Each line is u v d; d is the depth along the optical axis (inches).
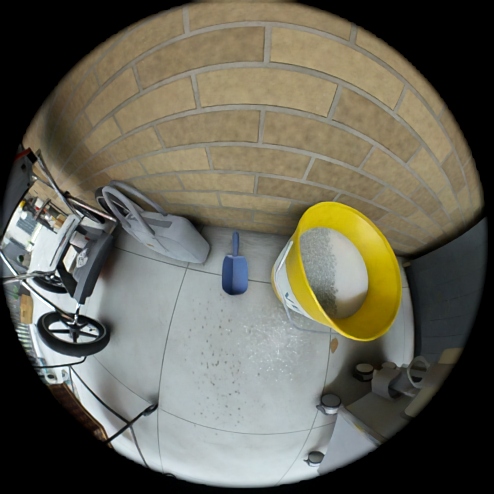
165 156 8.18
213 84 3.45
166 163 8.89
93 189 11.80
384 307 4.54
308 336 10.98
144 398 5.29
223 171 9.52
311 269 8.04
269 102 4.27
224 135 6.57
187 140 6.94
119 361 7.44
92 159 6.58
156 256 16.28
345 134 4.55
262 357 10.07
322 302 6.73
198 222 18.80
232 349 10.57
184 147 7.49
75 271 8.85
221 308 12.97
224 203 13.60
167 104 4.22
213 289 14.12
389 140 3.17
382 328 3.47
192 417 5.12
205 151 7.83
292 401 6.67
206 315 12.49
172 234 9.01
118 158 7.57
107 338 7.55
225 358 10.00
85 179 9.25
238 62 2.26
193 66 2.26
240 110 4.93
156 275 14.74
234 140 6.87
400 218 8.05
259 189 10.87
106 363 6.43
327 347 9.96
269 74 2.77
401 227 9.07
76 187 10.51
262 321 12.22
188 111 4.91
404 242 11.26
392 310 3.87
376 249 7.05
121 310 11.51
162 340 10.43
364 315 5.33
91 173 8.51
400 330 8.18
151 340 10.20
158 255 16.37
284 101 4.04
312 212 7.96
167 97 3.77
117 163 8.13
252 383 8.40
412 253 12.96
